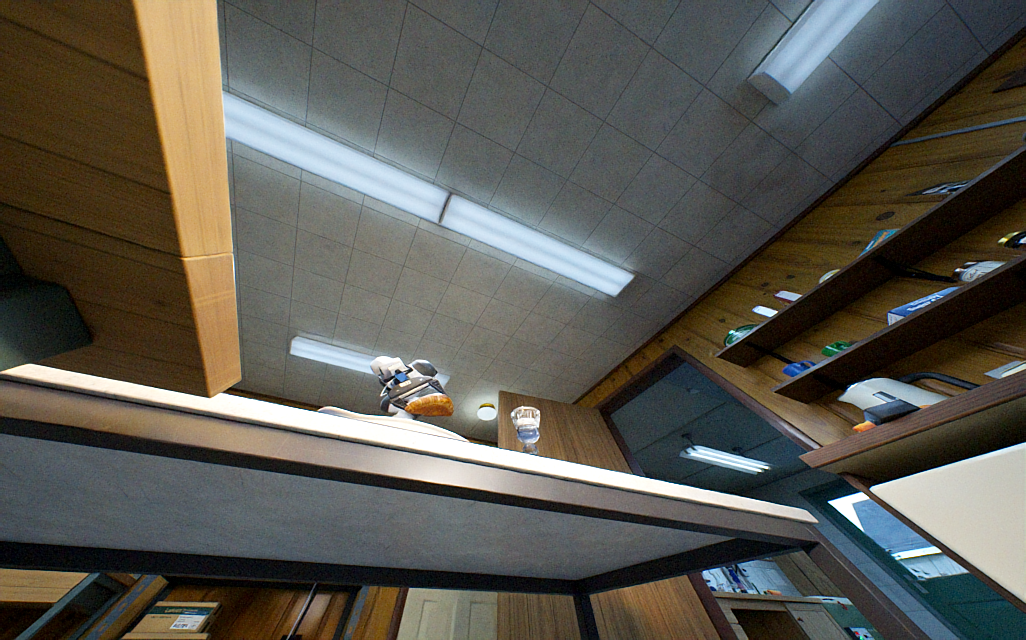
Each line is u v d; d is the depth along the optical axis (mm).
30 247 137
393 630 1450
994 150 963
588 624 783
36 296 141
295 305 1802
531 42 1045
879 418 558
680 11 999
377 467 289
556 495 348
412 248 1562
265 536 533
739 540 574
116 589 1153
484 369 2223
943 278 915
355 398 2449
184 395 270
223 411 271
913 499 492
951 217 891
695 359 1607
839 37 1003
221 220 150
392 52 1057
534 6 987
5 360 142
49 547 546
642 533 551
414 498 417
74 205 125
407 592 1615
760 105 1173
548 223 1481
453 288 1734
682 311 1861
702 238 1545
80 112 104
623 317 1899
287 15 994
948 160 1059
